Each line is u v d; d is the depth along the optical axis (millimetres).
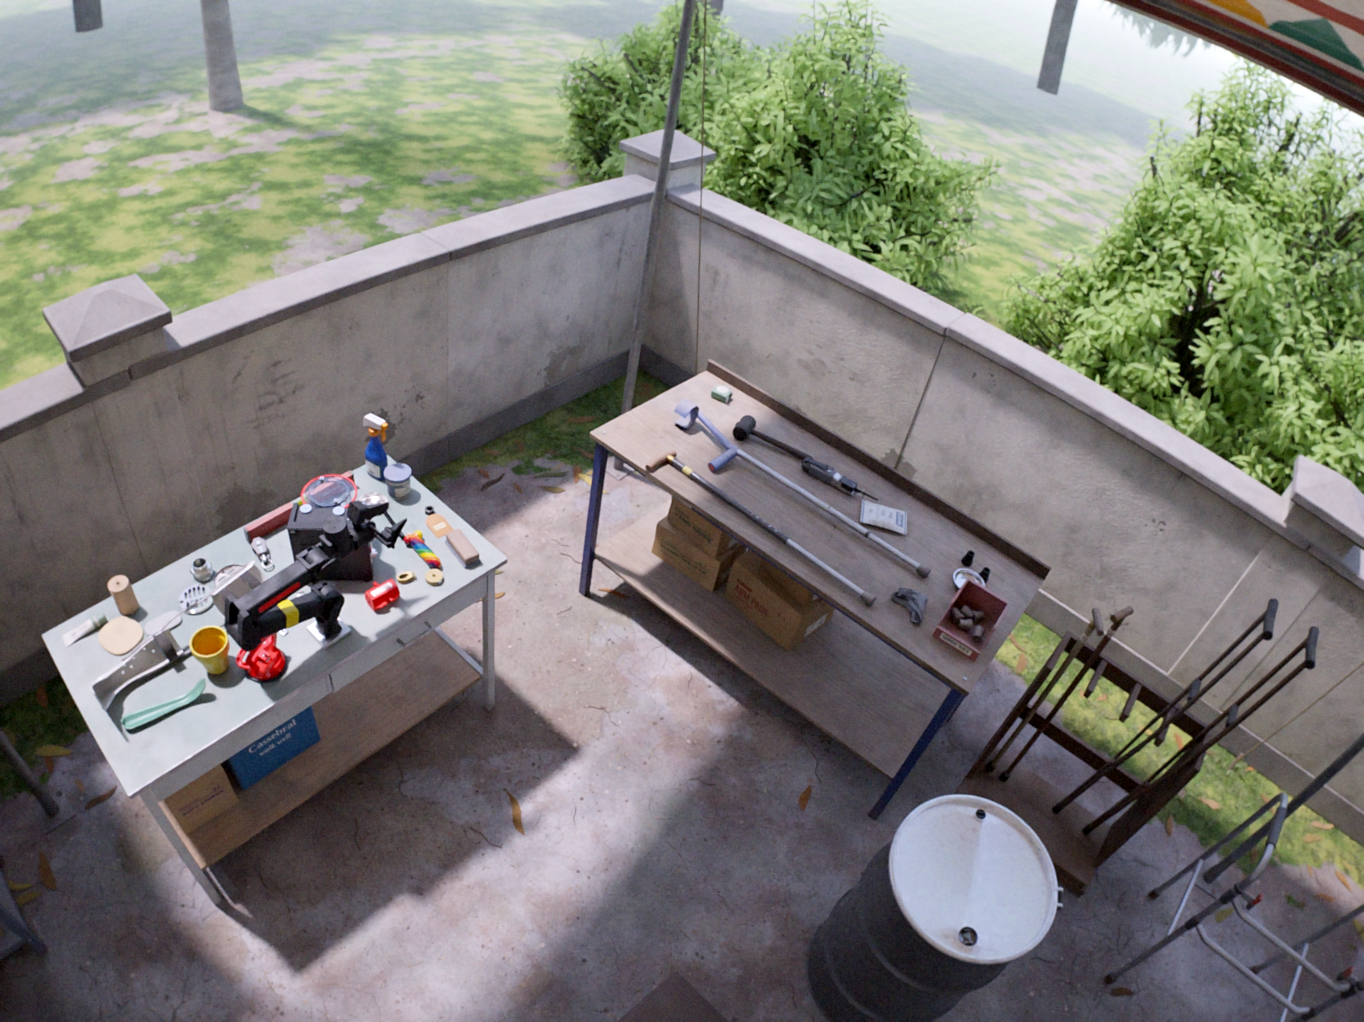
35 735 2452
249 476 3000
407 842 2498
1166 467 2962
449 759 2755
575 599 3391
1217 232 4124
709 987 2285
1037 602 3619
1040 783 2943
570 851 2571
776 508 2738
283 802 2338
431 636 2919
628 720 2991
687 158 3989
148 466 2604
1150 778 2534
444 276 3261
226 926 2160
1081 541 3356
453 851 2504
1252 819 2168
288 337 2823
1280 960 2417
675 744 2941
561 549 3591
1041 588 3587
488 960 2254
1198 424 4483
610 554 3302
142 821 2342
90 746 2490
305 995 2062
